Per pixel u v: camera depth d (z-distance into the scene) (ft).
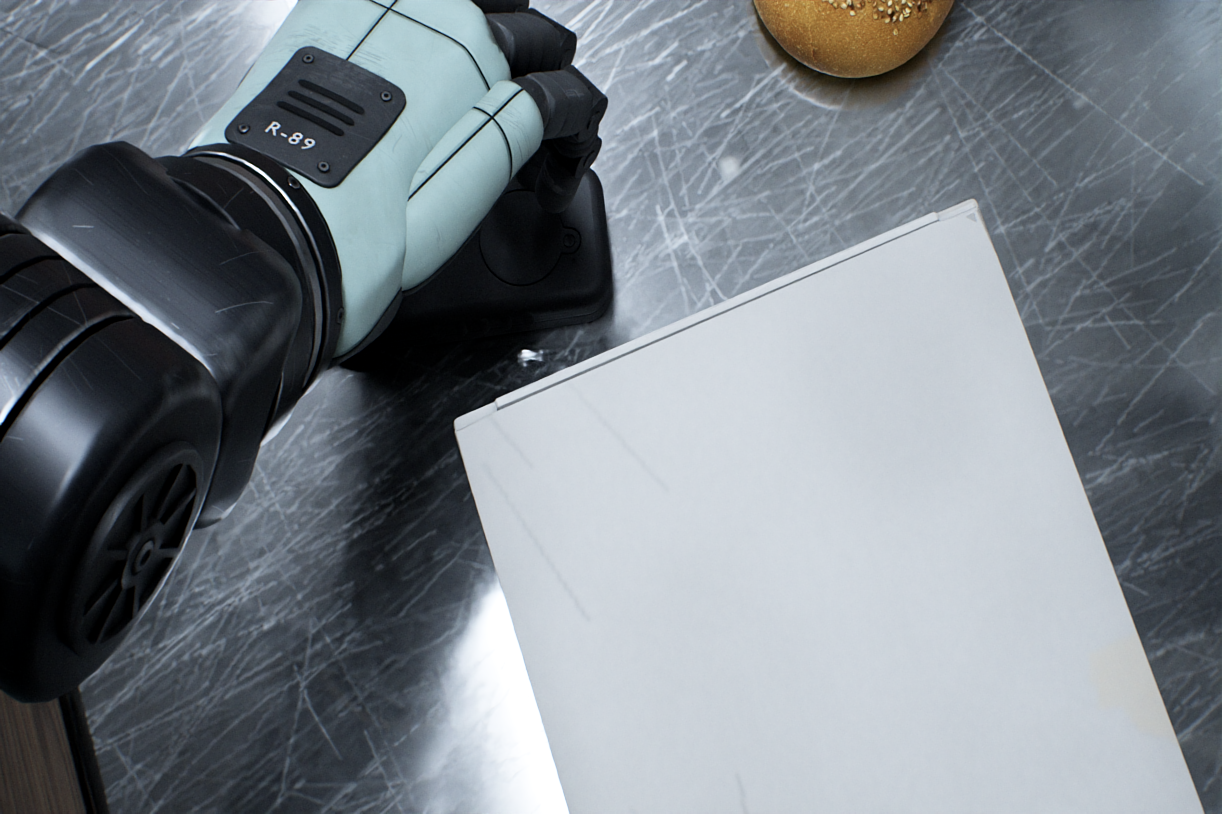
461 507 2.414
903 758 1.845
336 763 2.350
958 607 1.874
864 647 1.868
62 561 1.482
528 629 1.878
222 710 2.367
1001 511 1.893
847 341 1.933
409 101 1.949
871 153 2.501
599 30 2.545
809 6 2.451
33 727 5.441
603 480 1.908
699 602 1.880
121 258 1.681
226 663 2.379
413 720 2.359
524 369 2.450
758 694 1.860
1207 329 2.443
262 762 2.352
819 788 1.840
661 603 1.881
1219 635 2.361
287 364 1.751
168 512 1.597
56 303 1.534
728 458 1.910
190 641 2.386
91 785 2.354
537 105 2.016
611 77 2.531
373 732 2.357
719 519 1.897
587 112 2.113
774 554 1.889
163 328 1.660
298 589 2.396
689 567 1.888
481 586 2.393
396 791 2.342
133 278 1.675
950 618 1.872
